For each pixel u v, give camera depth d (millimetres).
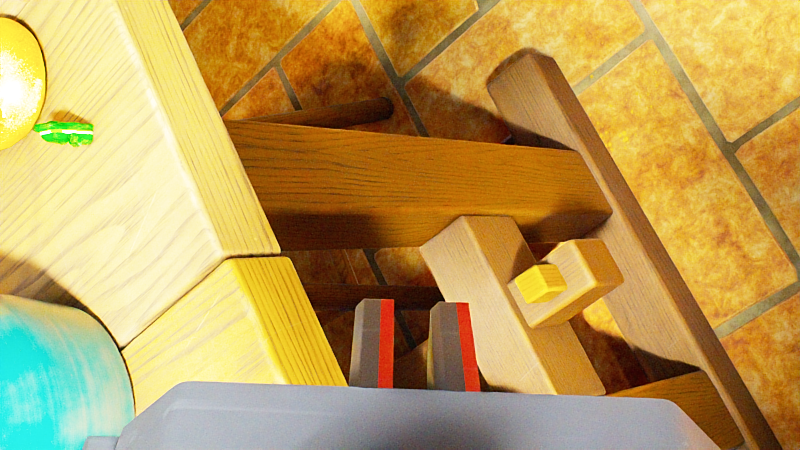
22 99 619
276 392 209
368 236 922
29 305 570
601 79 1273
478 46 1374
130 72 592
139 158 587
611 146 1265
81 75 617
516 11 1342
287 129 860
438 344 253
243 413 203
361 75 1485
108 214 602
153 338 579
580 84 1291
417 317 1426
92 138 608
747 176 1173
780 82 1151
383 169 922
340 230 882
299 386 210
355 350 250
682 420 208
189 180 566
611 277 934
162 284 575
